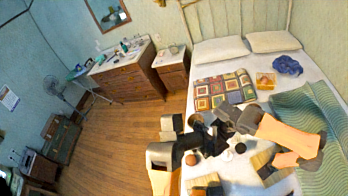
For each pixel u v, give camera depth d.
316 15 0.875
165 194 0.186
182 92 1.939
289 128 0.266
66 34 1.361
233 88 0.979
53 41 1.388
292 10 1.261
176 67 1.507
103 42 1.580
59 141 1.118
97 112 1.975
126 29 1.478
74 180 0.929
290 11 1.246
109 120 1.777
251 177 0.520
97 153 1.317
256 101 0.868
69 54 1.657
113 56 1.480
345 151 0.380
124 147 1.380
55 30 1.252
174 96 1.911
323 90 0.714
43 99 1.221
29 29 0.882
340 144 0.395
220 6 1.332
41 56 1.233
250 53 1.294
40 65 1.212
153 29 1.514
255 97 0.857
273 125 0.283
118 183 0.999
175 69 1.530
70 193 0.744
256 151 0.620
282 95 0.819
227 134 0.450
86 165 1.154
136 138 1.469
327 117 0.571
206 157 0.643
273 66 1.029
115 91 1.612
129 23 1.422
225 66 1.227
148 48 1.538
